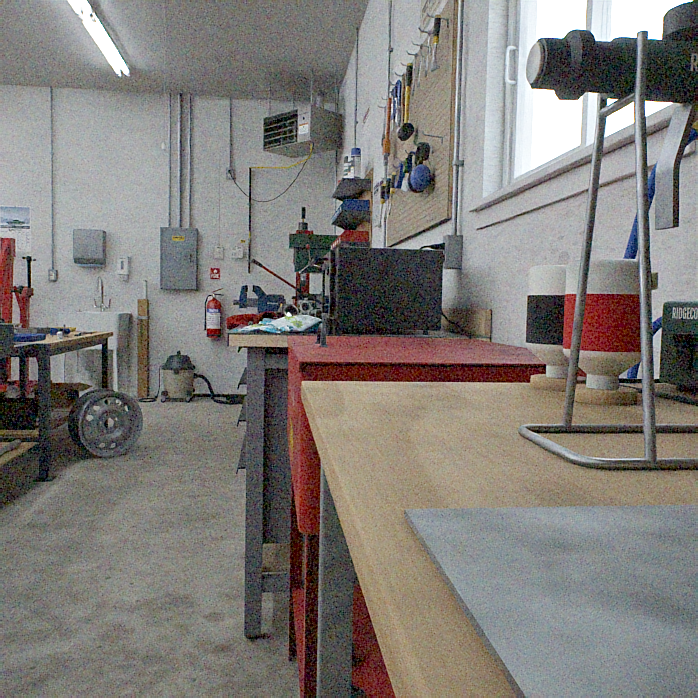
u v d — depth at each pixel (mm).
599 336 571
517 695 141
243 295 3933
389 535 238
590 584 192
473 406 555
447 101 2346
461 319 2141
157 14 4807
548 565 206
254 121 6759
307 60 5651
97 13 4804
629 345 568
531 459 364
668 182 385
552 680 142
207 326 6710
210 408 6110
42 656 1814
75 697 1630
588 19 1501
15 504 3145
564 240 1446
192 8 4697
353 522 259
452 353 1245
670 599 183
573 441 416
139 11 4764
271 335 1840
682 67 368
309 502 1030
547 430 442
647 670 147
